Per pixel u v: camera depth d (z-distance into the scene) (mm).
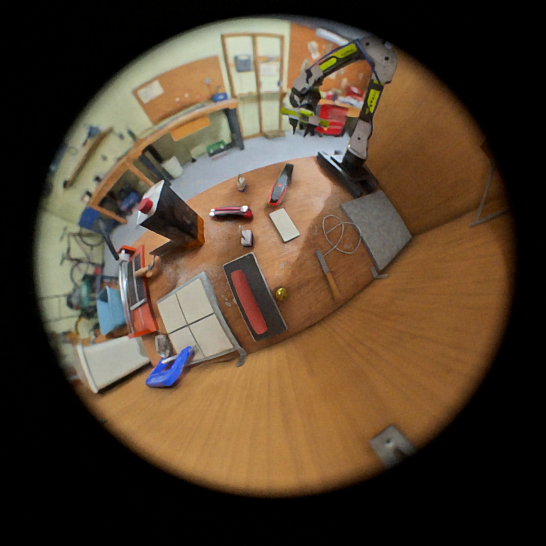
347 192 380
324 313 282
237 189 376
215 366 224
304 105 205
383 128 217
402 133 167
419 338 62
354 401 52
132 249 285
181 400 92
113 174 552
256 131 1670
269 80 713
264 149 1589
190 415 62
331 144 1718
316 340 202
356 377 79
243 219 345
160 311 253
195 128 870
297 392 96
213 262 314
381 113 173
